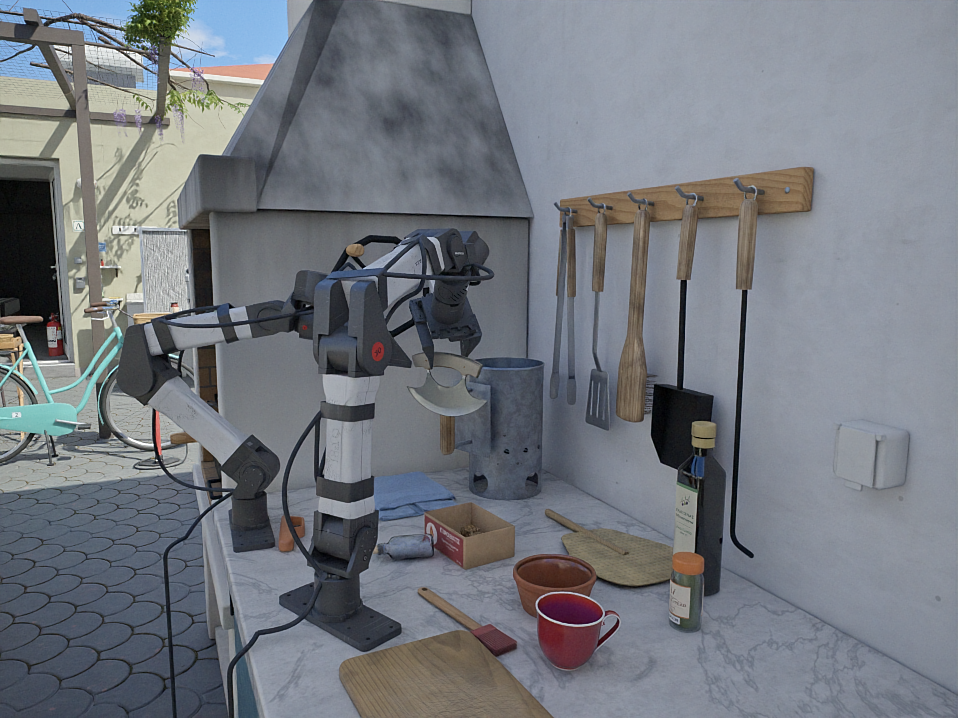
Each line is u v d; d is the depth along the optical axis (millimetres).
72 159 7704
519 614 1010
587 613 909
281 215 1464
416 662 861
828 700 817
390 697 792
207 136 8231
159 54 5500
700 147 1174
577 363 1553
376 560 1187
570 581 1064
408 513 1381
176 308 7195
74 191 7751
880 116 885
